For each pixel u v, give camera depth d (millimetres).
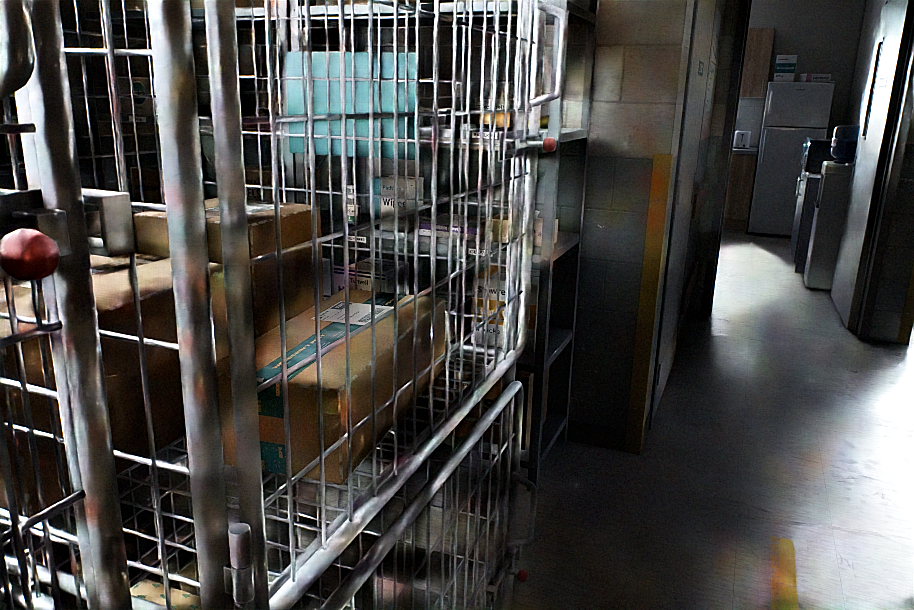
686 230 3663
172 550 709
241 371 513
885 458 3004
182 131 459
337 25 2920
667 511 2578
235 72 460
